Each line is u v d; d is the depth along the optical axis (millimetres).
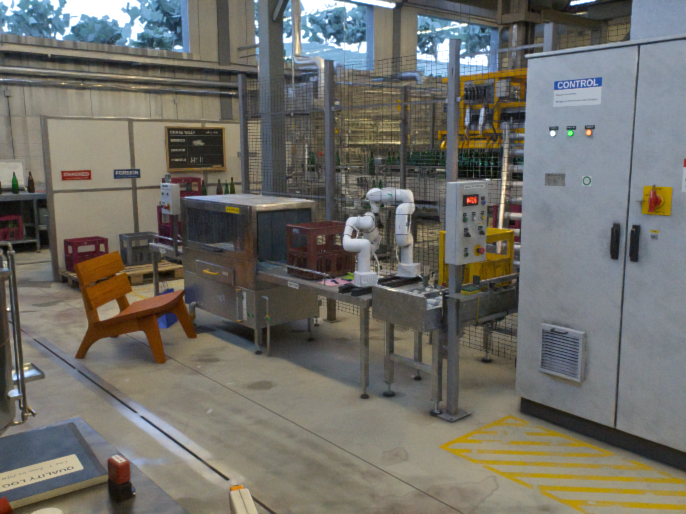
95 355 4919
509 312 4136
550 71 3412
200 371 4548
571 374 3459
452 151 4554
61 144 7488
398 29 14934
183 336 5390
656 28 3190
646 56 3038
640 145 3100
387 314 3839
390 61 14911
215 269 5162
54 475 1272
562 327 3492
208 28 11903
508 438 3488
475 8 16599
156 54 11327
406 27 15115
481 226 3572
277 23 6349
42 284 7480
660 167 3042
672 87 2967
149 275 7848
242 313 4962
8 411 2208
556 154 3435
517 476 3088
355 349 5015
